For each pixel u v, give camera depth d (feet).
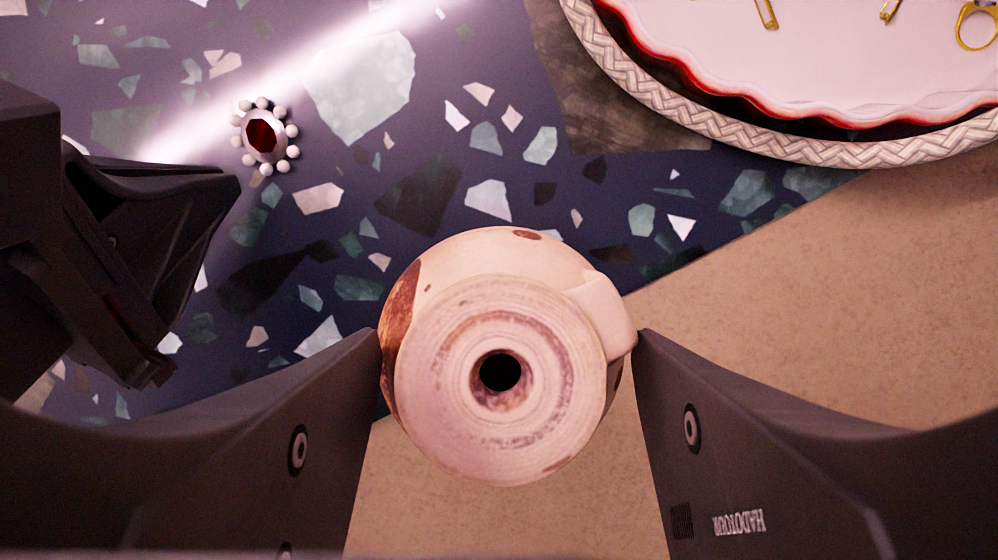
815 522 0.222
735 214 0.988
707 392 0.324
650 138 0.984
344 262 1.044
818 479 0.218
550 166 1.000
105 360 0.701
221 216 0.948
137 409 1.104
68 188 0.600
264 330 1.069
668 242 1.001
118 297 0.723
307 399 0.327
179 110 1.035
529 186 1.007
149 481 0.198
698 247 0.998
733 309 1.013
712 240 0.995
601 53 0.857
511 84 0.990
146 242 0.816
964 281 0.981
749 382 0.327
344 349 0.401
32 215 0.445
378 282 1.044
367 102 1.010
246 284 1.062
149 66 1.030
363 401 0.439
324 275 1.050
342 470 0.396
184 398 1.095
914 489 0.174
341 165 1.025
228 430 0.249
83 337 0.659
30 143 0.421
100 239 0.663
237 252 1.056
